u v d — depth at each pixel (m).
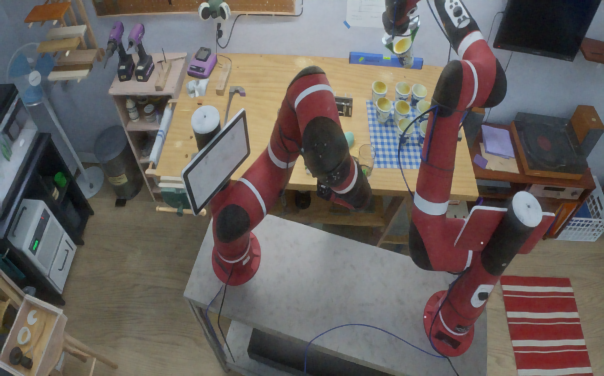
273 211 1.956
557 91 2.071
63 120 2.533
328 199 1.241
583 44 1.751
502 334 2.155
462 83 0.885
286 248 1.468
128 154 2.468
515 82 2.070
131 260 2.406
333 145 0.800
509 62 1.983
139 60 1.969
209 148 0.986
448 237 1.048
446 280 1.398
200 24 1.979
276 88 1.941
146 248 2.453
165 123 1.836
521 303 2.245
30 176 1.871
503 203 2.341
